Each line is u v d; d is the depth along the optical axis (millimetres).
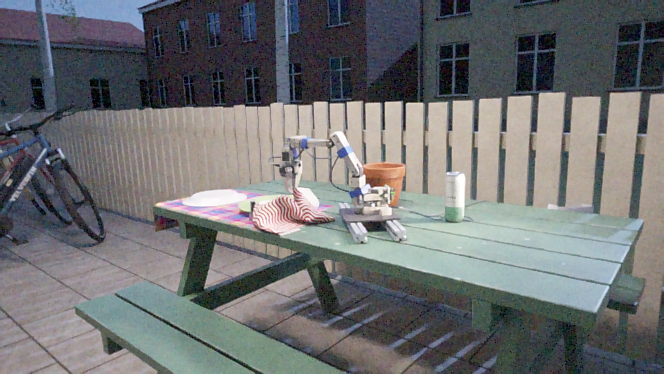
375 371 1811
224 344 1241
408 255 1062
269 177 2963
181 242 3632
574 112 1737
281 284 2716
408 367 1835
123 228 4113
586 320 768
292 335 2117
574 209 1521
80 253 3439
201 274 1698
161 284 2778
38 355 2017
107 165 4552
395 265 1011
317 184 2025
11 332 2237
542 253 1045
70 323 2309
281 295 2563
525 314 936
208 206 1643
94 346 2077
